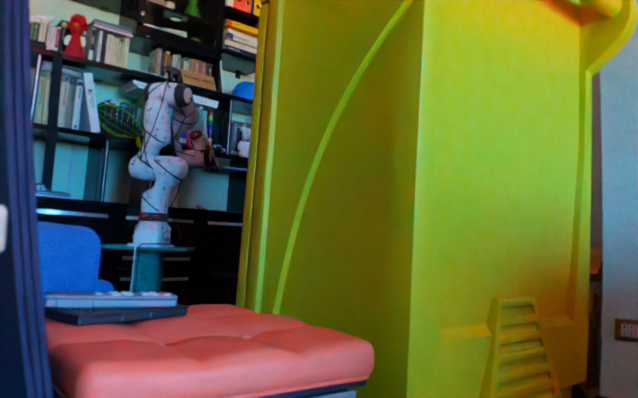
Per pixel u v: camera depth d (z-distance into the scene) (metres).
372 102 1.142
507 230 1.264
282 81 1.377
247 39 3.554
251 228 1.383
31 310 0.600
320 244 1.213
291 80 1.347
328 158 1.229
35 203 0.611
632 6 1.461
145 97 2.357
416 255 1.016
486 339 1.152
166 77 3.221
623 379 1.766
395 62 1.106
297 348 0.786
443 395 1.050
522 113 1.331
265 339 0.847
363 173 1.136
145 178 2.334
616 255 1.845
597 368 2.074
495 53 1.263
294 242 1.284
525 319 1.250
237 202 3.616
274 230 1.323
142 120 3.154
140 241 2.186
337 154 1.207
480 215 1.195
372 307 1.070
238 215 3.099
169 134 2.332
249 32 3.579
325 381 0.780
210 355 0.696
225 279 3.042
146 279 2.249
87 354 0.630
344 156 1.189
